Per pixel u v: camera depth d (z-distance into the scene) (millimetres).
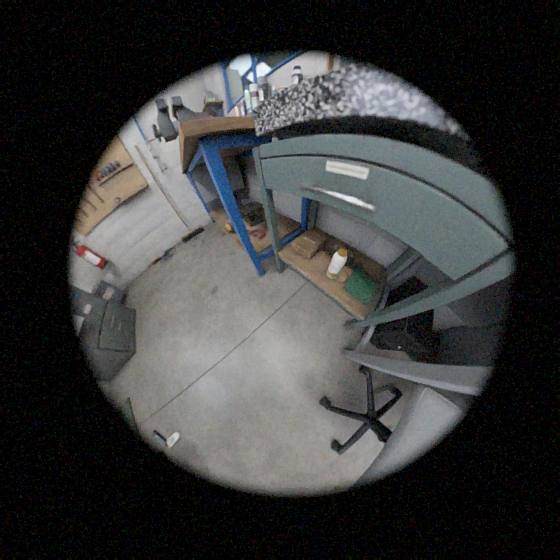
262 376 480
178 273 929
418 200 96
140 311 643
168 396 307
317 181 203
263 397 410
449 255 92
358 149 111
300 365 517
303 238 661
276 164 234
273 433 285
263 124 156
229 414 330
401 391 310
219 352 544
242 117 156
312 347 573
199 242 1225
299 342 594
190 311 693
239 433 267
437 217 86
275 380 469
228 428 277
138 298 730
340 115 81
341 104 66
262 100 268
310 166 186
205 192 834
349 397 385
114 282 628
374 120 68
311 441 252
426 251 124
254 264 729
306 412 358
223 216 1175
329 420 320
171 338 552
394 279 566
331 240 737
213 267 950
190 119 128
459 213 58
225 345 573
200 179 715
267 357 545
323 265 611
